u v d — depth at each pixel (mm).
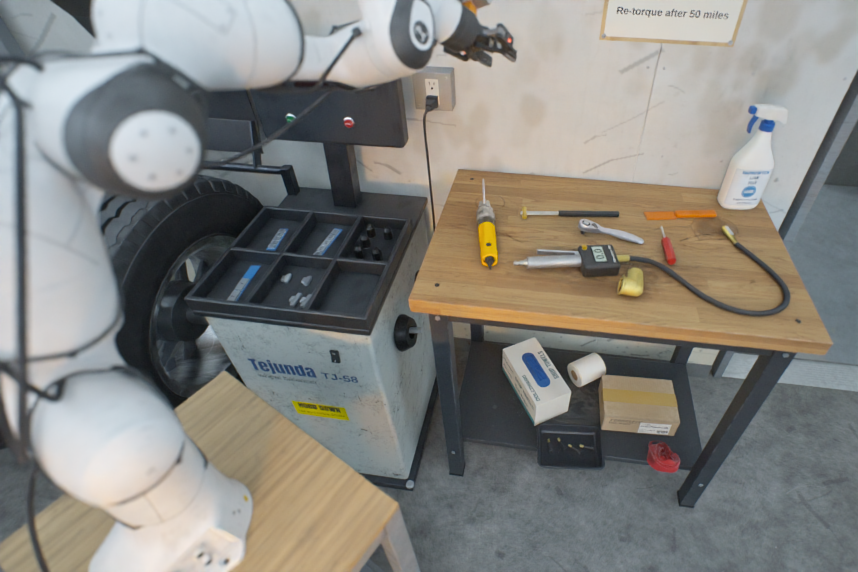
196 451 659
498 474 1646
